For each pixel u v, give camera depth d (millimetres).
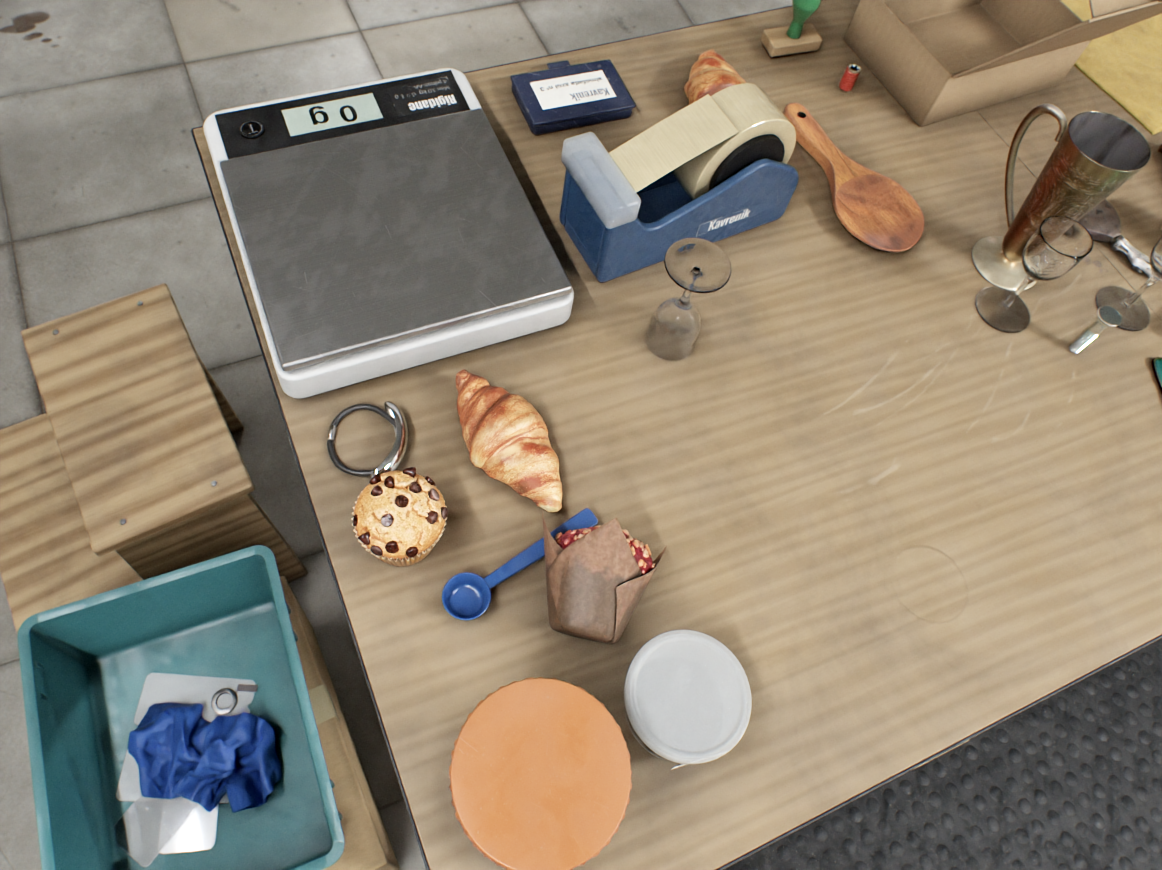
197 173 1944
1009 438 736
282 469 1619
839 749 595
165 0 2210
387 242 700
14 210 1841
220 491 1143
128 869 1051
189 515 1132
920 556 673
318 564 1539
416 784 555
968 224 855
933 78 879
